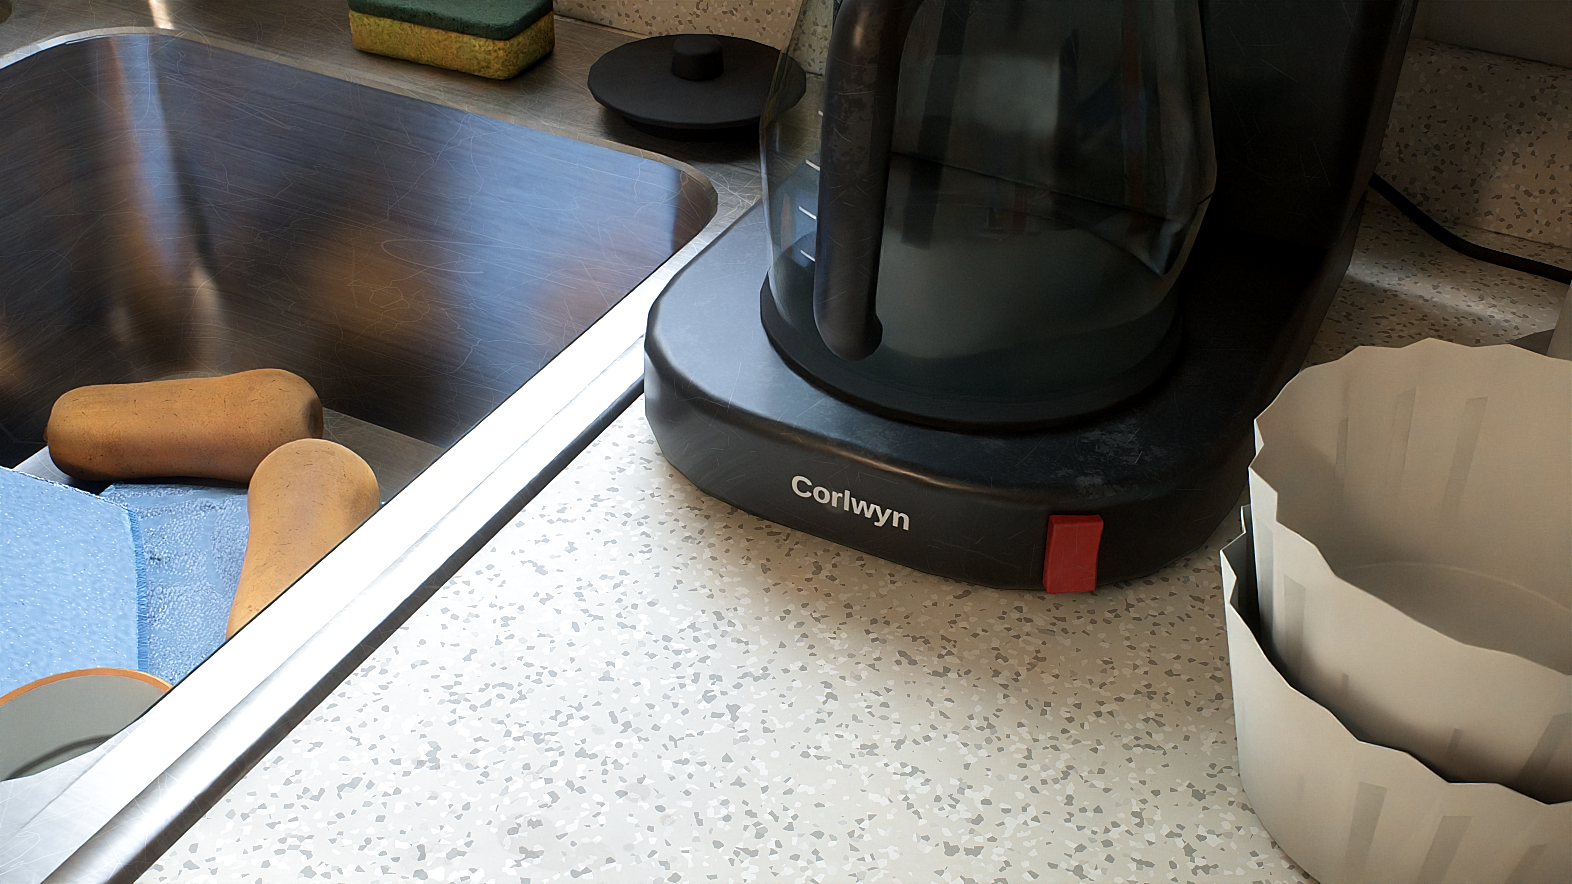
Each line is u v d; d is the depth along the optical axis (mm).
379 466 881
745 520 547
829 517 520
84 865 422
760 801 451
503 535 537
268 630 495
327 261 870
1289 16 563
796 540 540
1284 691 400
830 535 524
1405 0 572
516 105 787
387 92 801
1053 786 459
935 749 468
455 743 464
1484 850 390
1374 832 405
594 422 583
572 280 804
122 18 854
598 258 791
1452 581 474
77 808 438
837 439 509
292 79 824
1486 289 683
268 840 435
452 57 809
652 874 430
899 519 508
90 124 858
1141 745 472
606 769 458
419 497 548
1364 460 462
